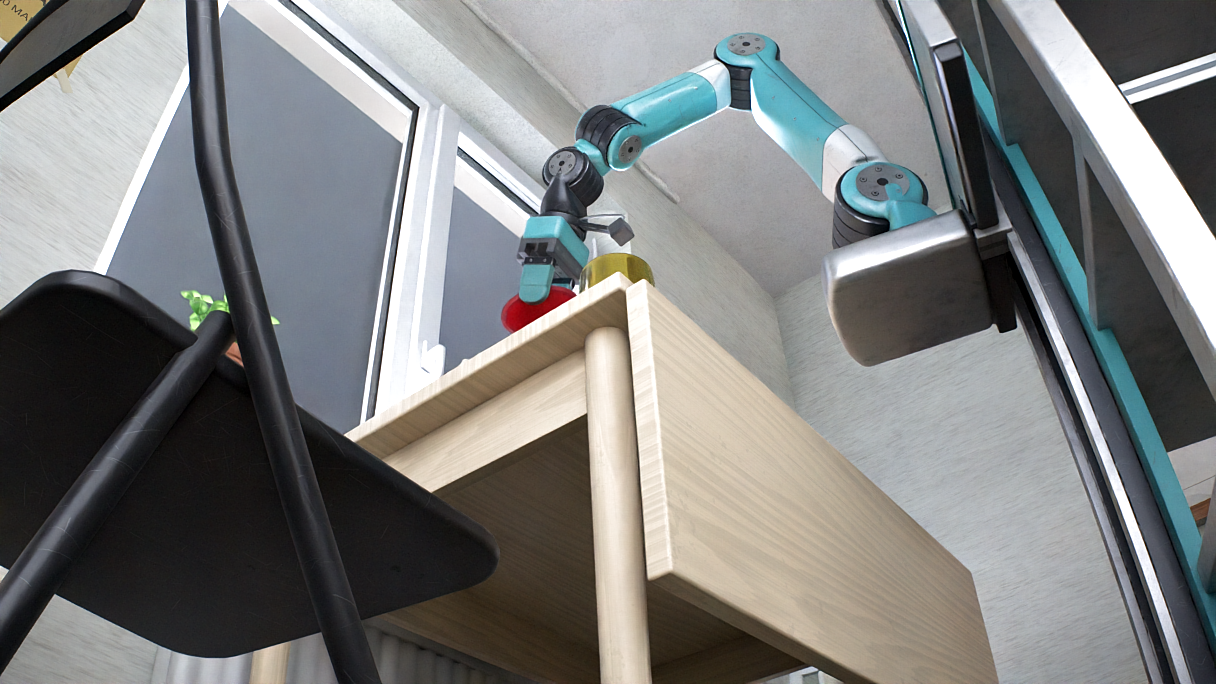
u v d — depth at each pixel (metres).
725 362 0.902
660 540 0.677
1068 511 2.367
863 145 1.146
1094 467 0.885
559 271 1.250
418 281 2.012
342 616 0.469
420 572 0.673
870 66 2.749
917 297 1.017
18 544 0.645
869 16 2.618
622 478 0.788
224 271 0.511
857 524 1.001
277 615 0.729
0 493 0.590
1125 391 0.747
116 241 1.420
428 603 1.243
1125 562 0.817
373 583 0.686
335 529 0.625
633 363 0.792
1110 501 0.858
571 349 0.917
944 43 0.796
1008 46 0.867
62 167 1.244
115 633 1.020
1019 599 2.340
